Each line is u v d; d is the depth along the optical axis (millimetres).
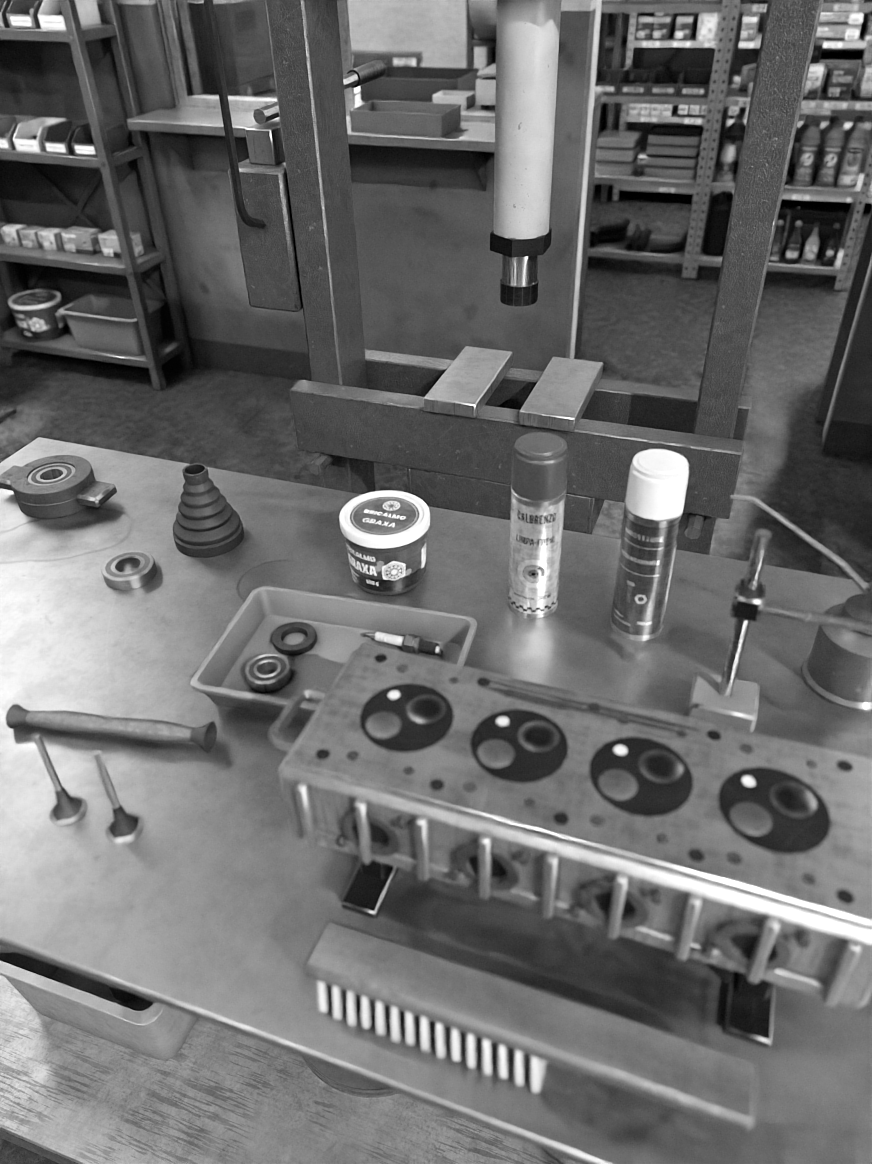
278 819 795
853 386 2876
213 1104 1239
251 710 900
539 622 1002
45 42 3135
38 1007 1321
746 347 1284
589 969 679
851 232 4057
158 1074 1272
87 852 773
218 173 3194
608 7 3879
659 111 5182
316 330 1510
